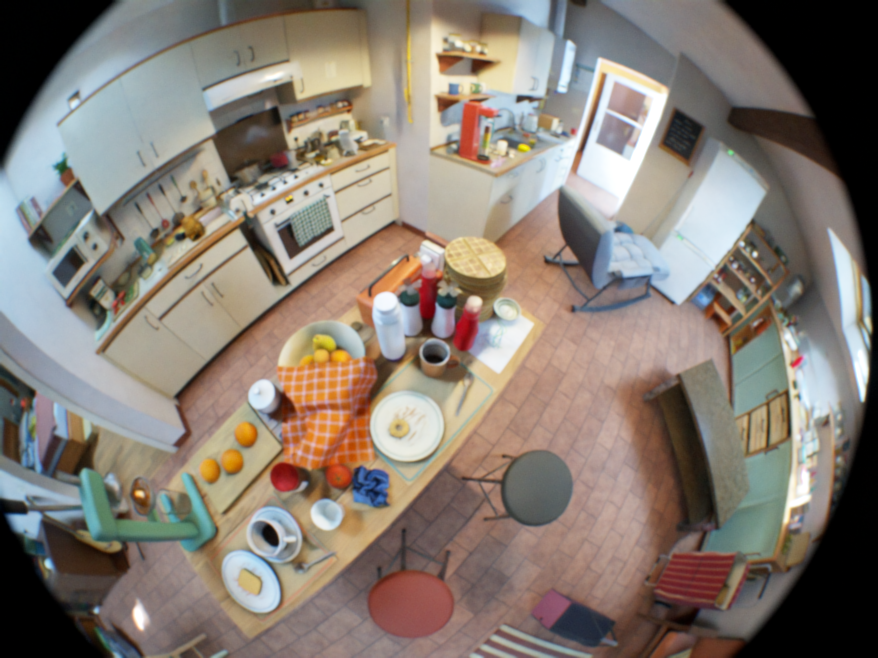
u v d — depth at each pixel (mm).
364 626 870
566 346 1853
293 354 712
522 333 829
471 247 722
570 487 797
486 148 1628
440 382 737
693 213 1391
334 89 1344
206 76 671
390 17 930
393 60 1237
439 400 709
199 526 449
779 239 853
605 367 1750
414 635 513
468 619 903
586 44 1420
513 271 2265
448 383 736
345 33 1014
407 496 577
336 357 685
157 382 1299
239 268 1508
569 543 1117
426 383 736
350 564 1097
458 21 945
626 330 1935
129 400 939
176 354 1371
